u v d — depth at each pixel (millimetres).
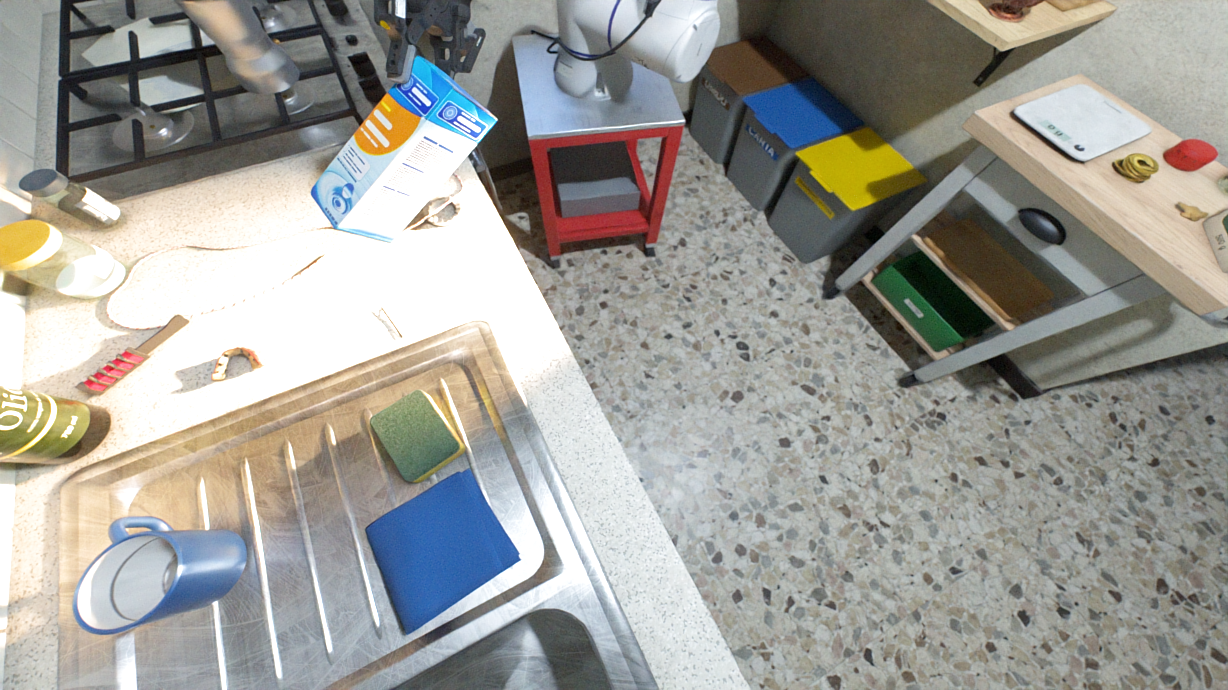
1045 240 928
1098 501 1378
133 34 823
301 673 441
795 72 1683
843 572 1255
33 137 747
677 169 1962
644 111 1140
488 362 597
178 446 529
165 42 854
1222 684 1173
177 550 408
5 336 566
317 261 658
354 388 572
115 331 596
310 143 765
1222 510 1383
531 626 587
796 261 1756
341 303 631
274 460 533
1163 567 1299
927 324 1380
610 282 1671
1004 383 1551
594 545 503
